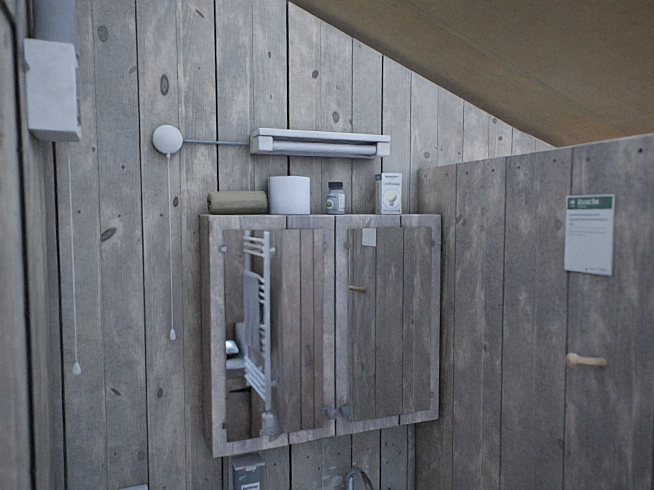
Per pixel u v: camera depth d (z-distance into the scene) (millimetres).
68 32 1076
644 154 935
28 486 921
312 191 1500
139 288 1344
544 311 1161
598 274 1029
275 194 1360
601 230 1016
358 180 1551
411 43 1493
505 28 1289
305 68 1468
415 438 1685
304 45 1463
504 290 1278
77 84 1108
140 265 1341
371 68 1543
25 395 910
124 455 1358
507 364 1275
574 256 1077
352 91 1527
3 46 817
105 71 1283
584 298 1061
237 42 1394
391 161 1588
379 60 1551
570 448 1106
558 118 1658
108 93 1288
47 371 1199
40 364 1088
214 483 1450
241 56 1401
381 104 1575
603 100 1475
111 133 1296
